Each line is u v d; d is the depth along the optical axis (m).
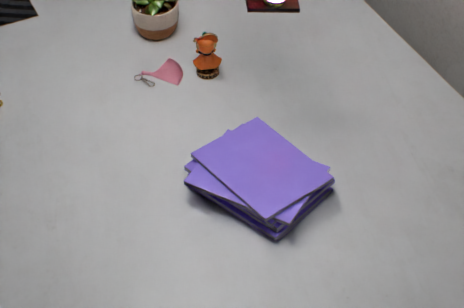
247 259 1.811
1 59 2.260
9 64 2.246
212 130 2.071
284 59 2.243
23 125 2.092
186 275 1.786
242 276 1.782
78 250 1.834
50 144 2.047
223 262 1.807
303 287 1.761
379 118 2.090
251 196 1.839
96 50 2.279
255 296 1.748
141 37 2.312
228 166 1.899
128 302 1.743
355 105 2.122
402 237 1.844
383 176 1.963
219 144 1.945
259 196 1.839
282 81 2.185
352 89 2.161
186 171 1.982
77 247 1.839
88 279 1.783
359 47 2.271
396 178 1.958
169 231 1.865
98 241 1.849
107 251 1.831
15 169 1.994
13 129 2.083
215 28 2.334
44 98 2.156
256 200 1.831
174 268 1.798
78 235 1.861
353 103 2.127
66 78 2.205
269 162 1.905
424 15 2.538
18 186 1.959
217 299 1.745
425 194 1.925
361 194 1.927
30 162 2.009
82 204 1.920
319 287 1.761
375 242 1.836
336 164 1.990
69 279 1.783
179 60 2.246
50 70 2.227
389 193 1.928
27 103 2.144
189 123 2.088
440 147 2.022
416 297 1.741
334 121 2.085
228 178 1.875
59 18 2.373
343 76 2.195
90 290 1.764
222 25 2.342
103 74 2.214
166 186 1.952
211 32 2.322
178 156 2.015
